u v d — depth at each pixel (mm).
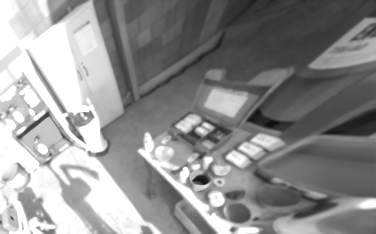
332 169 576
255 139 707
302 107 1044
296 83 1023
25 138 2554
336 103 705
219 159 803
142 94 2376
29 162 3001
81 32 1412
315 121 757
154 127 1989
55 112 2426
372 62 877
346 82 928
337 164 578
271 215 321
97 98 2069
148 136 963
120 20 1445
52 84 1791
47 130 2579
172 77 2210
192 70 2064
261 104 1248
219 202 673
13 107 2118
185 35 2012
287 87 1061
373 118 1053
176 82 2124
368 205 200
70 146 2679
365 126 961
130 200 1744
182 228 1358
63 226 2045
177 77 2157
